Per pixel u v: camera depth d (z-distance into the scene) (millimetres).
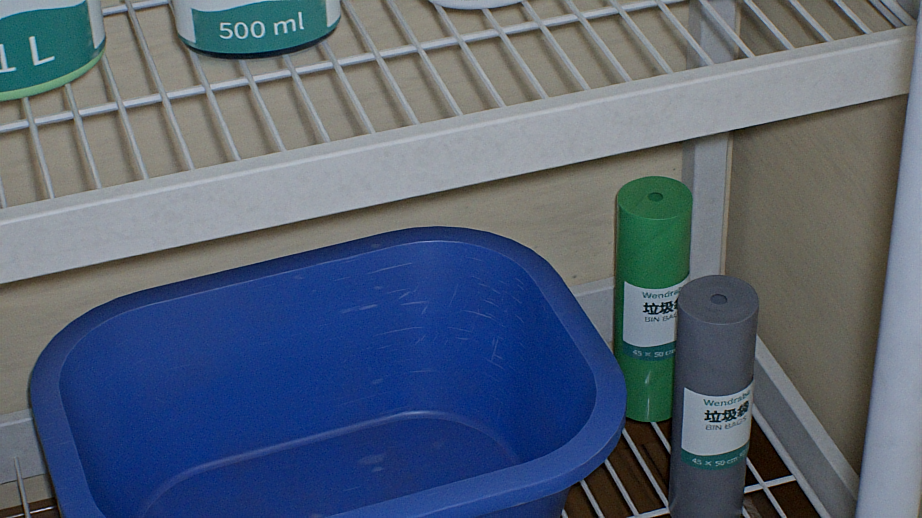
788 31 1257
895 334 677
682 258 1260
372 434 1327
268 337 1282
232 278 1263
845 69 970
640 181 1267
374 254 1283
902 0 1030
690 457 1215
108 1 1176
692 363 1173
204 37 984
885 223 1180
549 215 1377
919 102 623
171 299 1247
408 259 1292
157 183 888
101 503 1161
